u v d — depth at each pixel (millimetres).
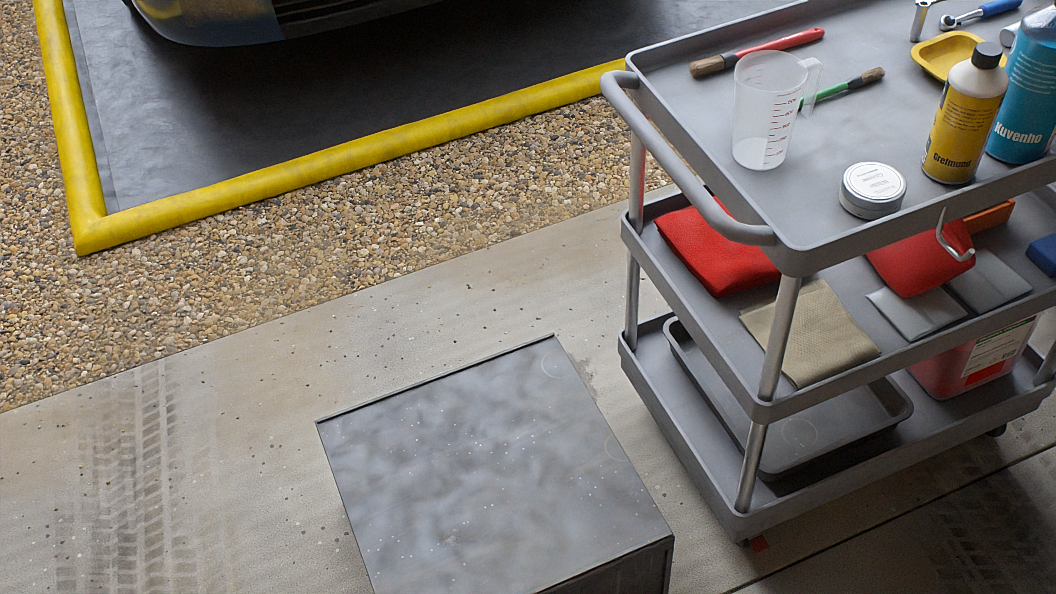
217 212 2499
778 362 1351
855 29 1519
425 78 2832
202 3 2465
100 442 2056
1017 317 1531
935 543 1808
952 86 1191
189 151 2669
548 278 2295
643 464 1951
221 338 2228
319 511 1920
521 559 1540
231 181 2522
